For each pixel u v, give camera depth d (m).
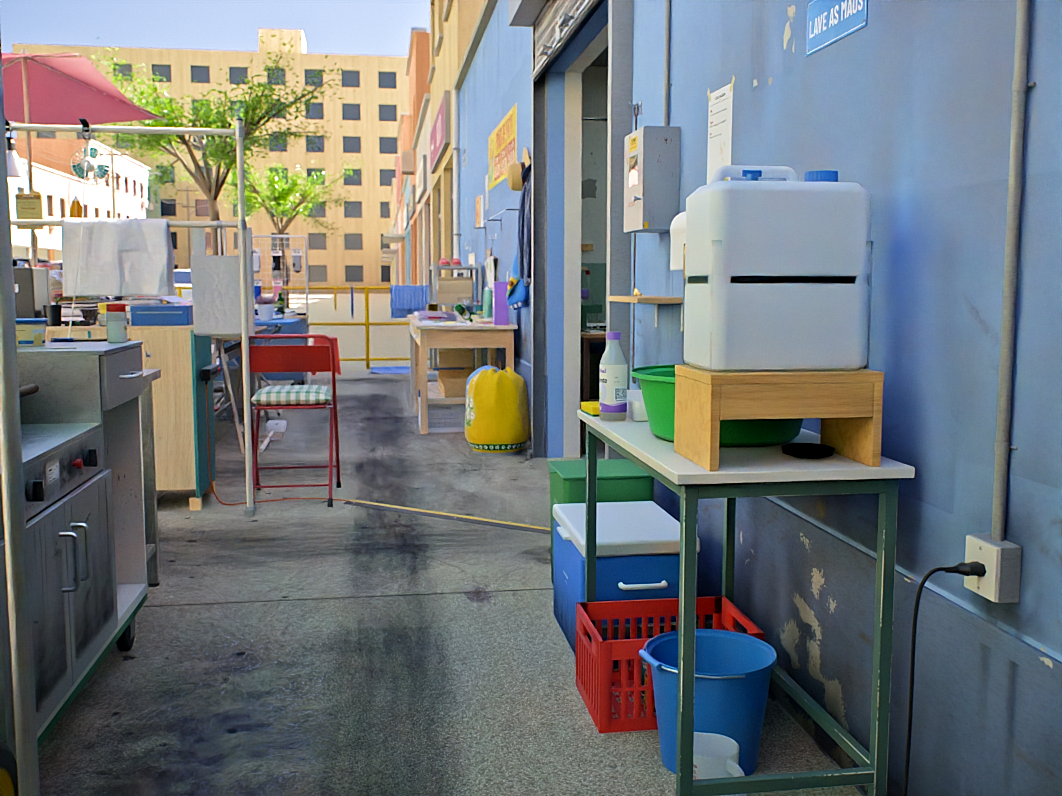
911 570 1.928
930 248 1.845
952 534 1.787
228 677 2.757
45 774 2.213
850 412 1.830
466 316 7.534
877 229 2.040
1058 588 1.508
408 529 4.409
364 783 2.175
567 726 2.455
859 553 2.120
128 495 2.995
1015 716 1.603
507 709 2.552
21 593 1.303
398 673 2.786
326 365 4.871
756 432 2.051
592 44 5.259
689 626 1.837
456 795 2.124
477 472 5.731
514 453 6.313
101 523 2.497
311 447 6.592
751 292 1.811
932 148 1.833
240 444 6.328
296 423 7.710
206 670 2.807
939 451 1.825
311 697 2.625
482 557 3.961
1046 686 1.526
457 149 12.209
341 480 5.496
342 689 2.677
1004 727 1.632
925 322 1.865
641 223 3.373
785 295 1.821
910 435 1.924
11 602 1.302
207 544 4.154
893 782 1.991
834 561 2.238
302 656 2.912
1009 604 1.627
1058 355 1.500
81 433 2.398
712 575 3.071
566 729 2.438
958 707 1.762
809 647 2.377
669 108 3.478
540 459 6.154
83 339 2.909
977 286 1.701
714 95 3.010
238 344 7.388
